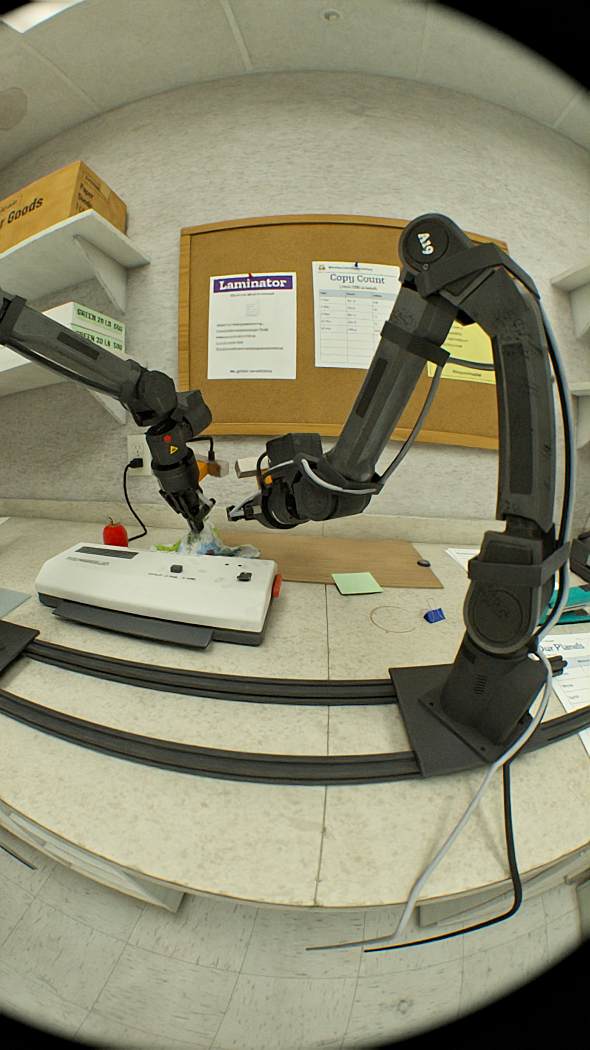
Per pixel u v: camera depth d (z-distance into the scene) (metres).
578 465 0.588
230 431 0.785
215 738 0.259
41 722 0.232
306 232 0.607
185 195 0.637
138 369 0.414
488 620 0.183
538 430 0.151
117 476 0.909
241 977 0.212
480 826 0.126
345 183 0.542
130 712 0.285
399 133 0.424
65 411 0.894
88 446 0.906
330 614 0.466
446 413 0.659
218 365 0.752
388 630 0.414
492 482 0.678
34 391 0.902
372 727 0.258
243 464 0.519
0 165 0.634
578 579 0.460
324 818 0.173
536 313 0.135
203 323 0.731
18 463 0.990
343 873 0.123
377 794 0.186
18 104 0.316
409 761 0.195
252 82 0.425
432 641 0.376
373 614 0.457
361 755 0.208
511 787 0.147
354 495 0.326
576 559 0.485
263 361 0.727
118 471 0.904
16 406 0.934
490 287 0.143
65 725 0.233
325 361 0.695
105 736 0.232
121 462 0.894
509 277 0.129
